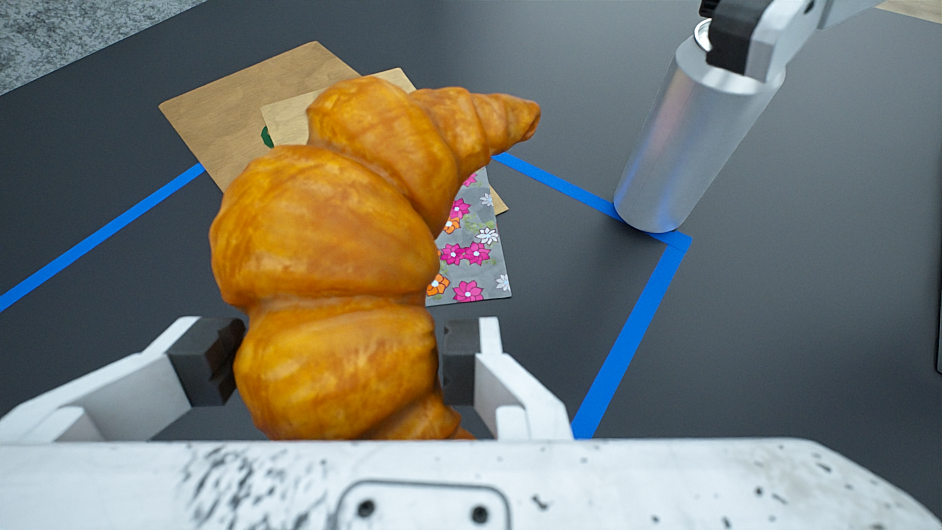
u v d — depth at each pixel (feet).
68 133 1.416
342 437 0.287
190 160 1.337
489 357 0.304
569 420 0.880
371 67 1.632
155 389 0.300
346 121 0.337
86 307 1.037
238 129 1.416
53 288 1.069
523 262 1.108
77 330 1.002
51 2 1.537
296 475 0.185
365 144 0.338
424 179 0.353
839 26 1.797
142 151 1.363
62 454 0.195
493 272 1.085
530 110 0.423
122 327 1.006
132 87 1.565
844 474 0.190
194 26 1.820
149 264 1.110
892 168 1.303
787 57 0.285
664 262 1.105
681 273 1.086
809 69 1.612
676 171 0.938
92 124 1.443
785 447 0.205
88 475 0.183
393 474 0.186
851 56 1.663
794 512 0.174
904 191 1.247
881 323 1.003
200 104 1.497
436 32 1.780
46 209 1.222
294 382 0.280
